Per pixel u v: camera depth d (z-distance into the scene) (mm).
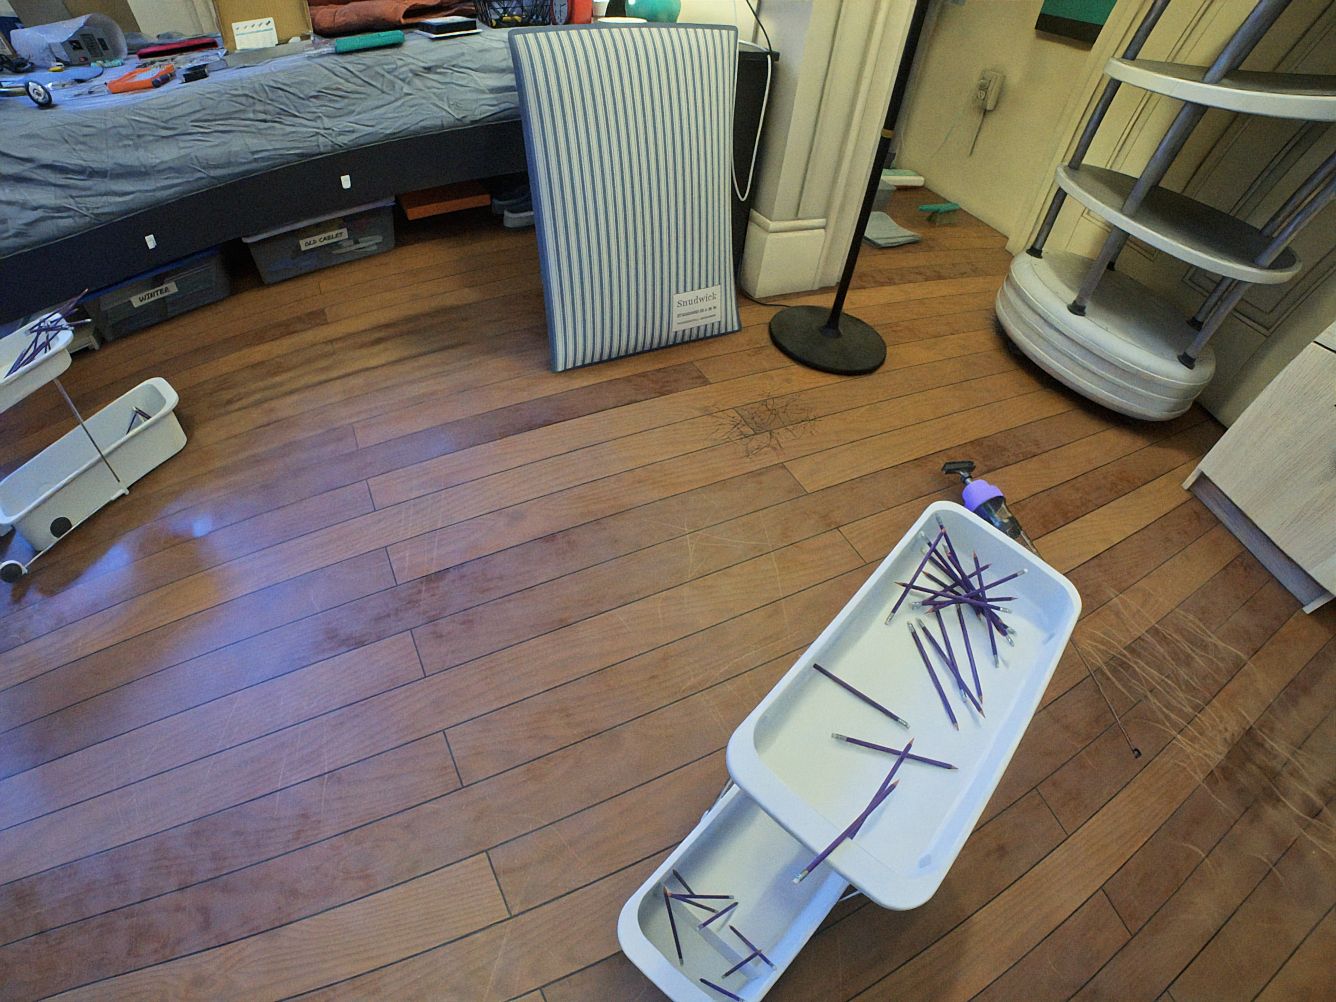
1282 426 909
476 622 890
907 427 1189
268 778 742
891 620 573
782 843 721
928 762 487
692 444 1123
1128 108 1247
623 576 946
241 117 1071
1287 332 1117
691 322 1270
